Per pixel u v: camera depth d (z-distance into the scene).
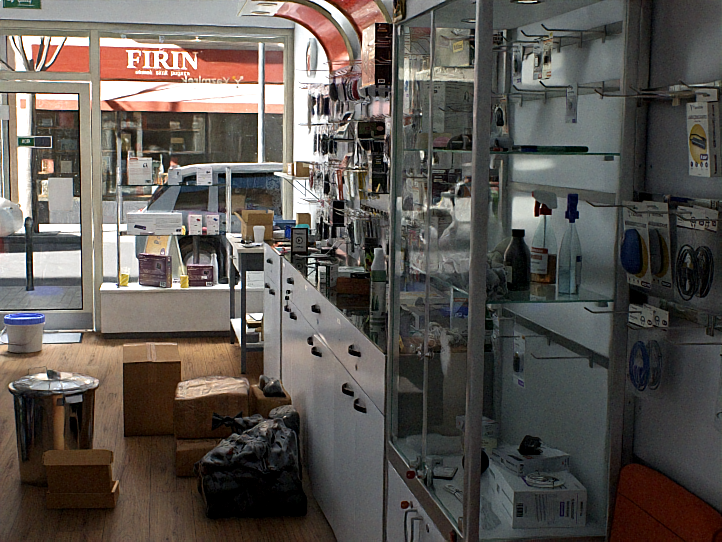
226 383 5.653
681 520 2.254
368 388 3.724
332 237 6.532
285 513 4.814
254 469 4.772
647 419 2.578
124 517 4.767
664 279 2.418
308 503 4.987
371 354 3.666
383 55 4.854
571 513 2.678
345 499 4.209
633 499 2.471
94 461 4.783
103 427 6.254
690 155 2.246
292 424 5.248
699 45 2.314
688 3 2.360
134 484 5.226
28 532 4.567
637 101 2.554
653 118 2.533
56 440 5.134
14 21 8.956
